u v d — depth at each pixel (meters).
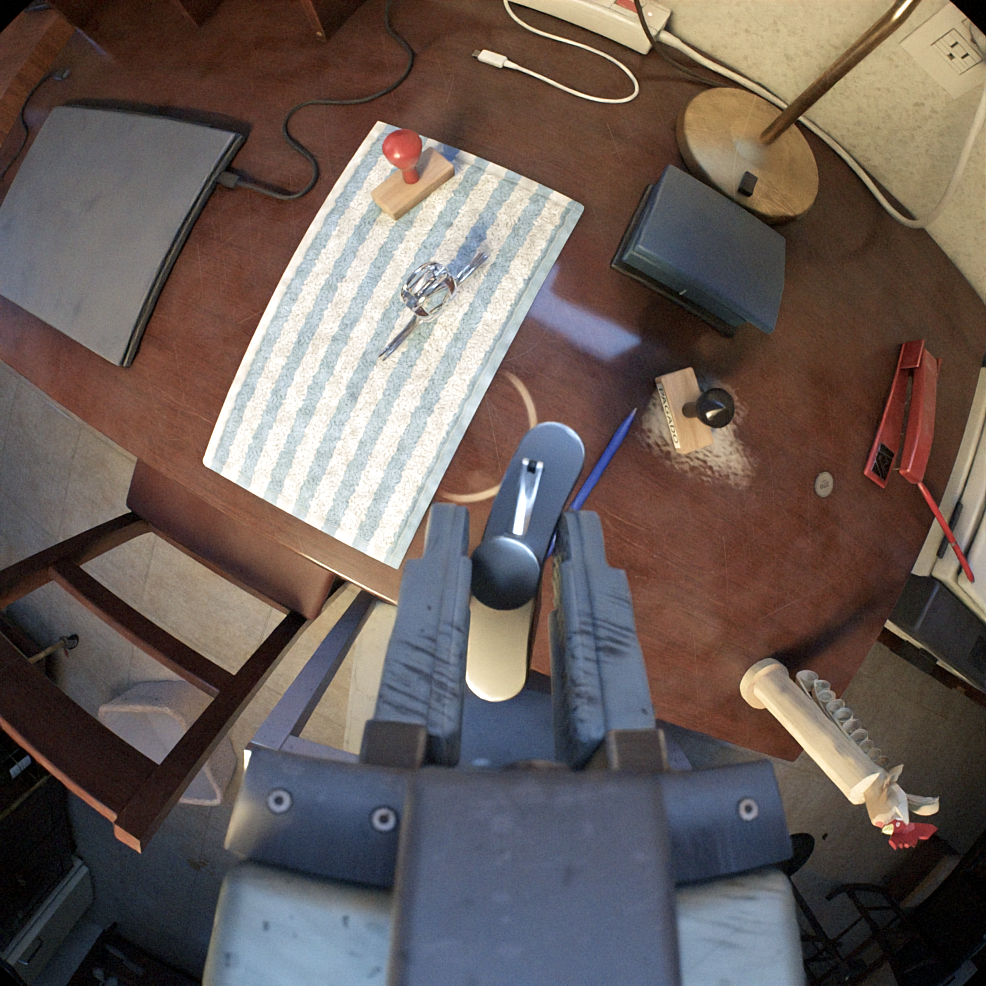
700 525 0.343
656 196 0.247
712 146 0.278
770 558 0.349
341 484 0.330
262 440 0.324
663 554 0.346
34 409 1.039
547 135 0.294
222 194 0.295
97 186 0.267
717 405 0.260
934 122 0.196
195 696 1.124
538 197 0.300
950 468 0.340
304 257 0.304
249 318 0.313
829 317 0.318
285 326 0.312
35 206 0.264
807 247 0.308
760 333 0.320
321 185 0.298
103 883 1.411
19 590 0.391
